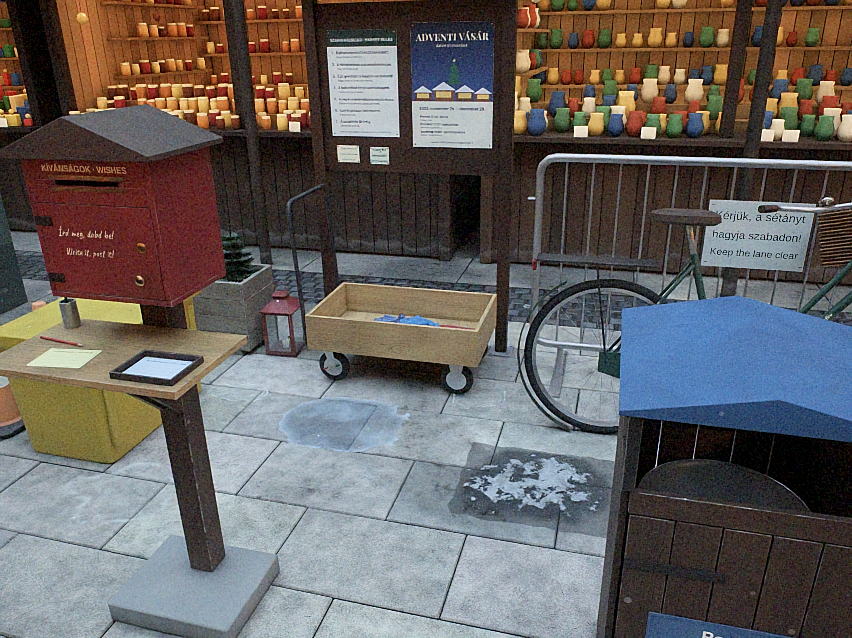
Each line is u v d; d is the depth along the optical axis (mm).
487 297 3517
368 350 3262
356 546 2311
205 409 3189
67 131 1436
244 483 2658
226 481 2664
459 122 3307
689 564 1299
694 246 2640
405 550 2289
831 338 1418
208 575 2098
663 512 1271
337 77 3383
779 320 1455
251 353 3751
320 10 3282
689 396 1185
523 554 2262
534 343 2893
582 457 2776
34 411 2764
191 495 2002
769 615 1294
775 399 1114
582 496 2519
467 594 2103
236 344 1682
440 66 3231
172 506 2526
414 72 3274
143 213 1505
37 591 2140
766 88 3874
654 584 1337
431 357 3185
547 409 3138
